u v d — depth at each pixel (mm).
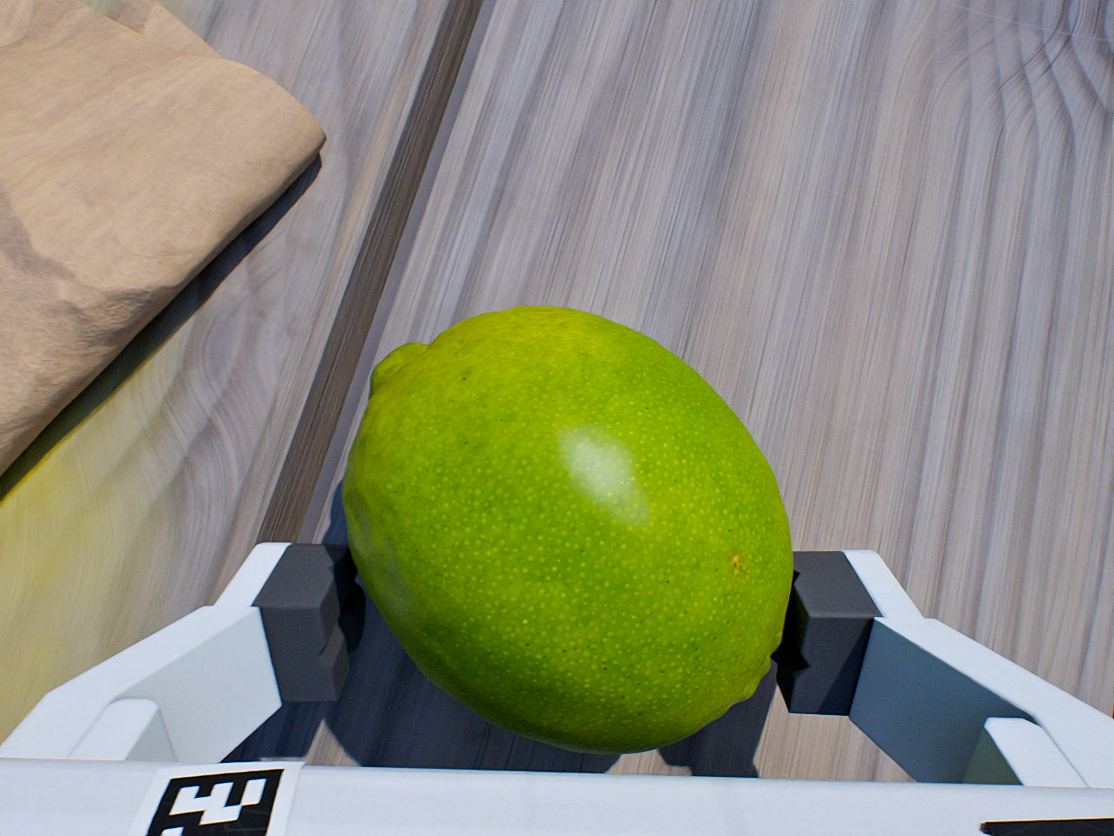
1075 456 430
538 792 57
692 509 77
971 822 54
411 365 91
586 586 74
